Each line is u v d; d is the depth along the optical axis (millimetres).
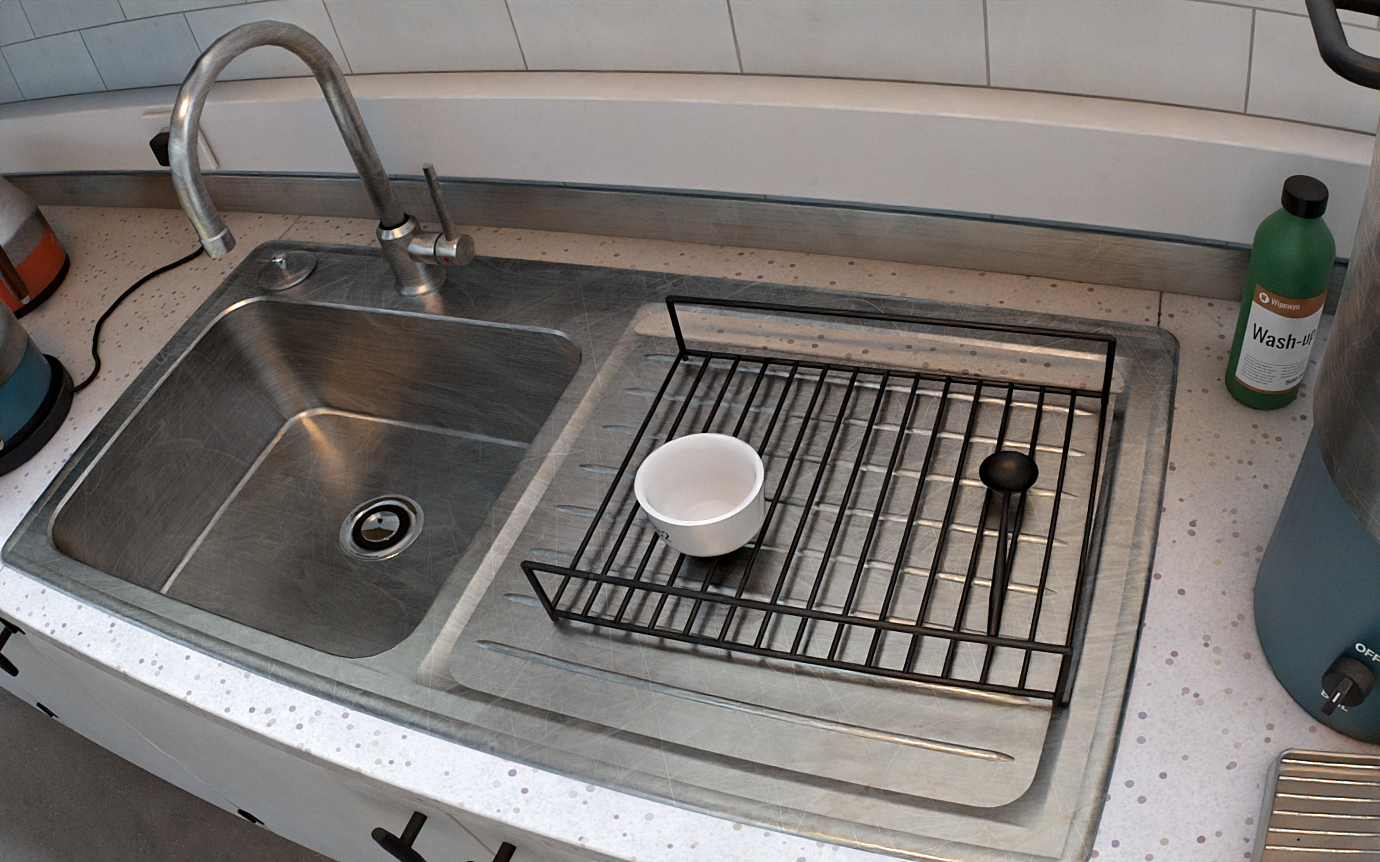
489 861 922
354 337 1109
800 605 743
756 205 994
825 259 1008
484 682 738
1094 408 829
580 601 778
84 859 1557
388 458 1151
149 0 1038
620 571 790
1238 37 704
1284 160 717
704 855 617
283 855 1552
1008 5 760
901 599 735
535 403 1079
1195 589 690
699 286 1005
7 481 976
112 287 1203
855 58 845
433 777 683
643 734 691
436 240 1020
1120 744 620
